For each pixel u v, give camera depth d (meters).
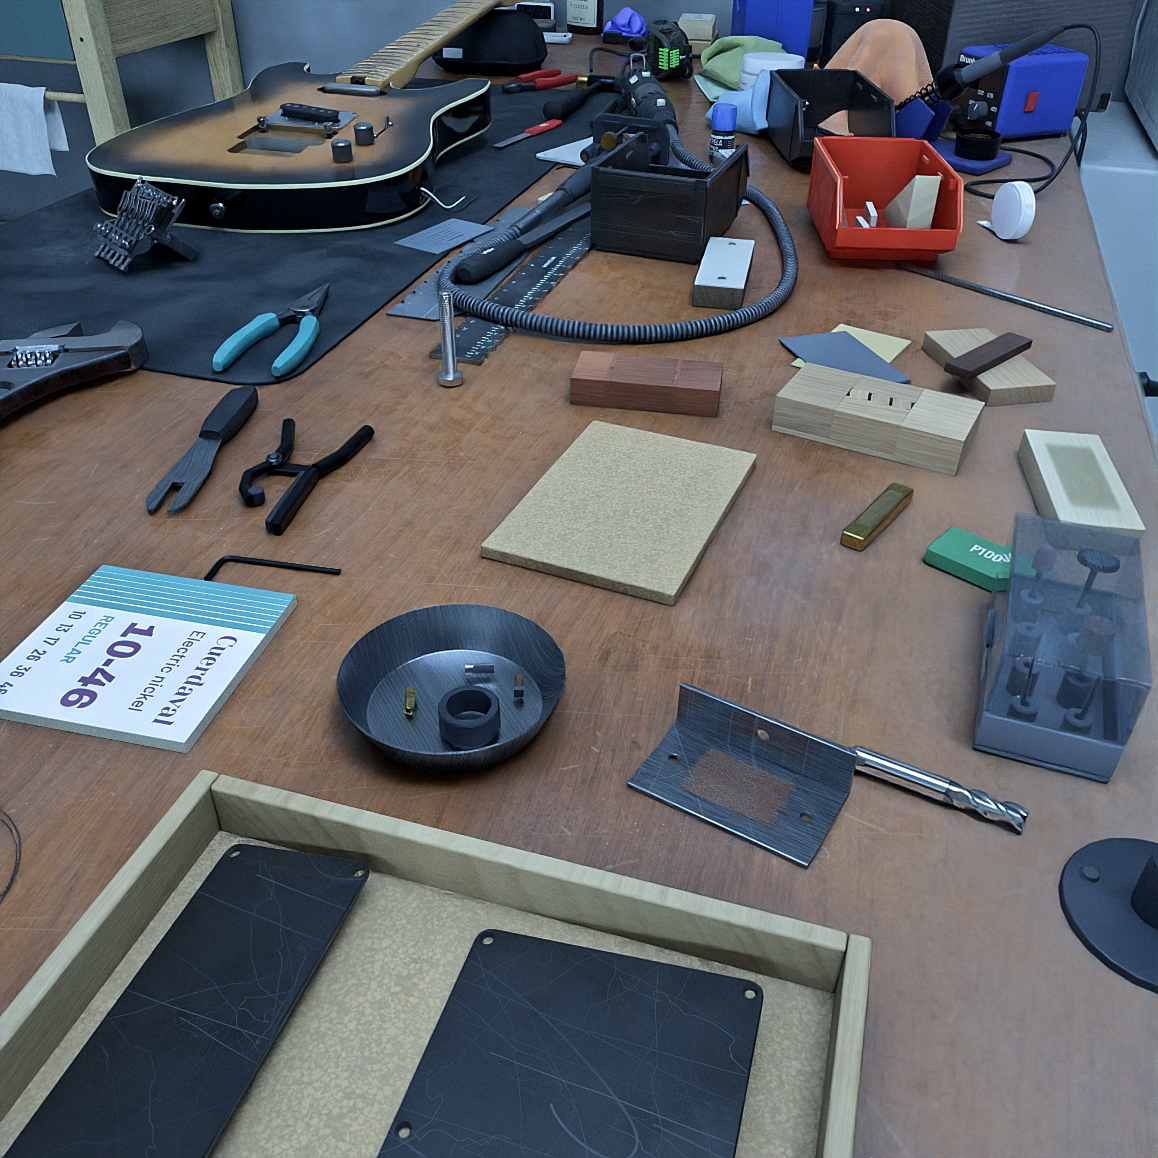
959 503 0.629
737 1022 0.336
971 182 1.170
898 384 0.702
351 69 1.237
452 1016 0.347
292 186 0.968
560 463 0.643
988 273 0.949
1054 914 0.393
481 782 0.442
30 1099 0.325
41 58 1.997
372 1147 0.315
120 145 1.050
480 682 0.490
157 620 0.516
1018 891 0.401
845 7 1.537
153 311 0.838
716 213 0.966
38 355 0.728
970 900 0.398
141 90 2.459
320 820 0.388
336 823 0.387
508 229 0.982
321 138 1.085
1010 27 1.373
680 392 0.706
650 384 0.707
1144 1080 0.342
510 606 0.540
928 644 0.521
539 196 1.116
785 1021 0.350
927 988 0.367
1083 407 0.735
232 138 1.068
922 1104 0.334
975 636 0.526
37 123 2.067
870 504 0.609
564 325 0.803
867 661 0.509
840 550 0.586
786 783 0.440
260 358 0.770
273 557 0.572
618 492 0.617
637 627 0.528
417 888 0.391
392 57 1.275
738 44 1.539
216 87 2.344
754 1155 0.315
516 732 0.463
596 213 0.958
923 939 0.384
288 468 0.640
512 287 0.891
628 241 0.961
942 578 0.566
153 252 0.948
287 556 0.573
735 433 0.695
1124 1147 0.324
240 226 0.992
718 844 0.417
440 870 0.384
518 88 1.508
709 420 0.710
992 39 1.382
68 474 0.639
